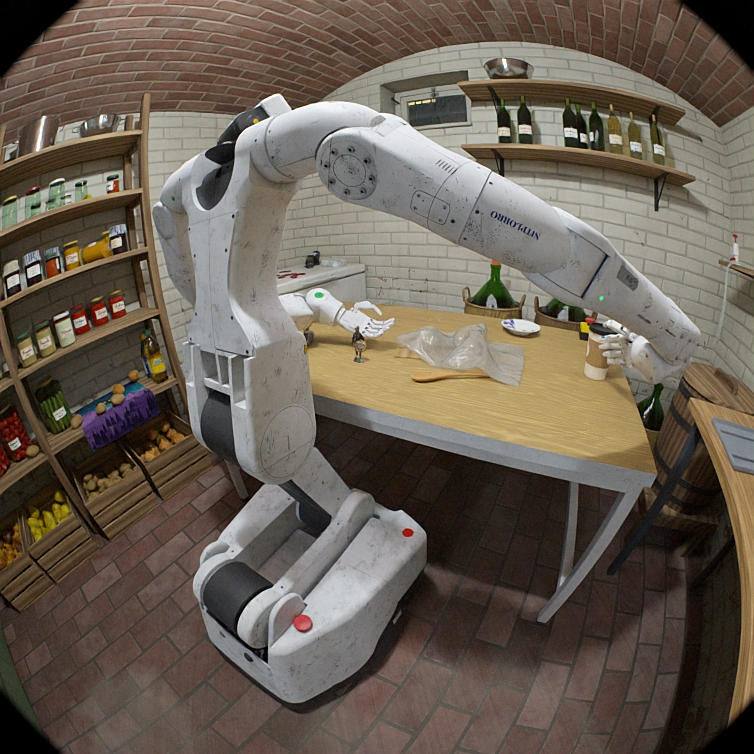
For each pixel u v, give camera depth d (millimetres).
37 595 604
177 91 970
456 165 266
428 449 1691
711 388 694
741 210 640
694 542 783
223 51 831
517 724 496
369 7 745
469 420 654
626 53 563
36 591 606
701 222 919
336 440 1791
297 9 681
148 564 996
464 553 1110
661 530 996
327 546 699
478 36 974
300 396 525
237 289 423
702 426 510
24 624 425
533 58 963
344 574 690
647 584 800
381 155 273
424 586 999
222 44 774
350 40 1042
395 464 1600
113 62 465
